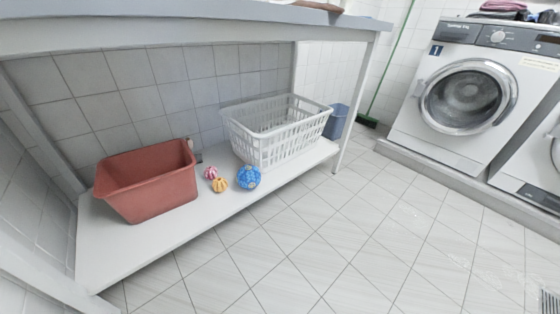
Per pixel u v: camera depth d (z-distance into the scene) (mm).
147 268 743
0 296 337
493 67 868
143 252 588
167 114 926
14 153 565
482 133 1016
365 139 1724
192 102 978
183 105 955
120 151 861
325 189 1167
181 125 998
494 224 978
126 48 702
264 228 926
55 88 621
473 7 1221
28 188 570
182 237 640
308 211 1023
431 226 966
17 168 553
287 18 432
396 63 1731
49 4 205
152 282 703
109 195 529
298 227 938
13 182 514
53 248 570
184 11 300
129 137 859
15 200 494
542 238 902
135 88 785
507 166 974
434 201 1113
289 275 751
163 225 674
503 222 990
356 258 817
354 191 1162
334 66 1635
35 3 197
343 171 1322
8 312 338
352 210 1038
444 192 1180
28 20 220
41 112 624
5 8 183
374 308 663
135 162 737
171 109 925
